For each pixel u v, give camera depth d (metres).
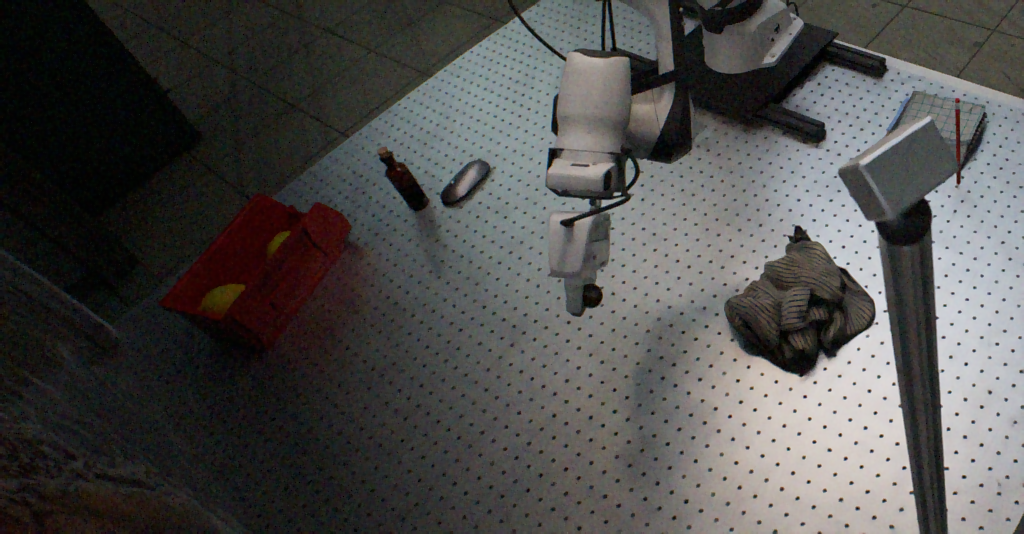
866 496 0.960
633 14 1.716
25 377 0.693
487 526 0.923
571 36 1.663
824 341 1.086
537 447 1.002
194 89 2.898
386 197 1.330
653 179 1.352
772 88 1.463
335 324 1.136
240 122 2.731
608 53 0.908
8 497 0.466
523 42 1.654
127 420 0.850
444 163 1.390
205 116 2.766
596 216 0.856
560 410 1.041
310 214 1.161
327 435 1.002
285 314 1.128
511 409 1.040
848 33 3.004
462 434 1.012
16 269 0.967
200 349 1.096
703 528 0.930
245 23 3.243
